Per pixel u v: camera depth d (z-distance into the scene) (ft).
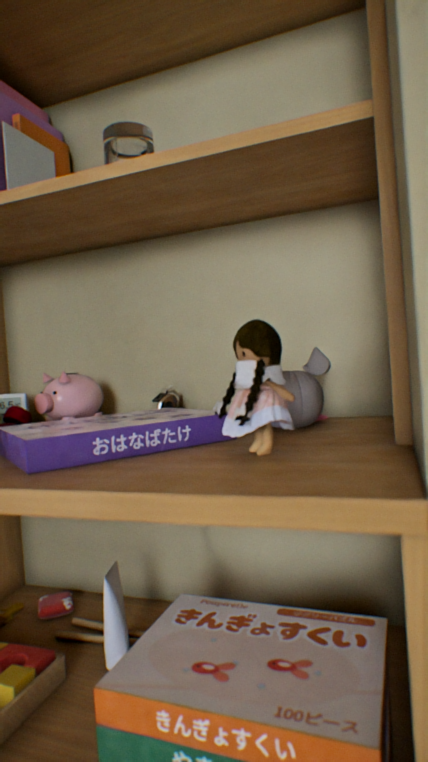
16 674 2.180
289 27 2.690
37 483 1.503
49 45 2.698
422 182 1.046
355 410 2.677
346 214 2.654
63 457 1.720
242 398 1.736
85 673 2.413
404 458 1.494
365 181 2.322
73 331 3.301
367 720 1.336
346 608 2.734
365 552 2.687
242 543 2.936
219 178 2.162
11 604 3.222
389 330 1.708
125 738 1.518
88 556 3.330
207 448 1.951
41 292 3.381
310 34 2.683
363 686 1.476
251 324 1.716
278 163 2.044
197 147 1.931
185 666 1.640
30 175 2.792
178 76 2.964
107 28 2.598
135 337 3.136
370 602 2.687
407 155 1.054
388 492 1.133
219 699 1.463
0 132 2.688
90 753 1.896
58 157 3.078
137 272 3.113
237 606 2.030
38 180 2.856
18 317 3.460
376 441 1.832
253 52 2.798
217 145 1.902
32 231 2.733
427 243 1.047
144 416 2.247
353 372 2.673
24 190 2.234
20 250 3.109
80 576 3.360
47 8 2.430
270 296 2.818
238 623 1.894
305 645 1.713
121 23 2.569
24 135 2.764
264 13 2.570
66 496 1.377
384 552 2.651
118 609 2.424
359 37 2.595
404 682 2.182
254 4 2.501
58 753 1.908
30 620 2.989
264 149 1.901
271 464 1.549
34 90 3.106
